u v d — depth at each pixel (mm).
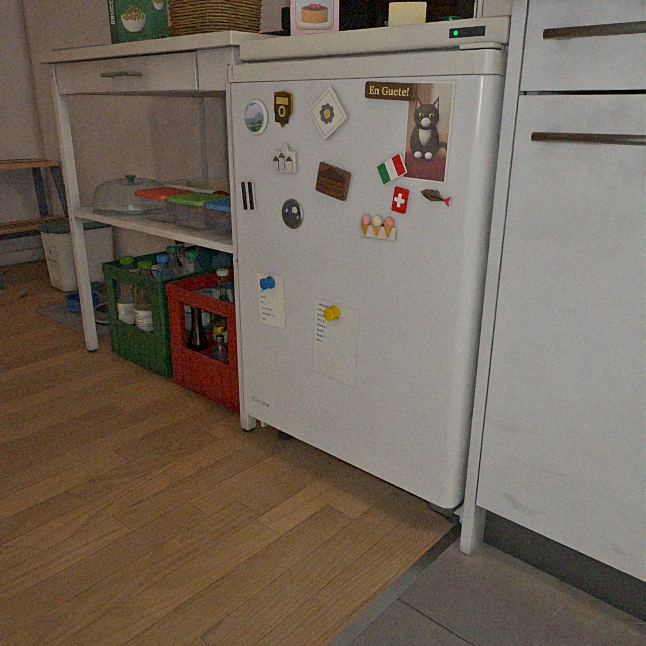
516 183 834
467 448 1018
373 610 939
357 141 964
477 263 894
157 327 1704
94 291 2392
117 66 1440
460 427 982
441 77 842
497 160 868
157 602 954
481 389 955
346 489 1238
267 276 1186
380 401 1068
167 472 1293
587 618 928
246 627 909
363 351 1066
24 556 1050
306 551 1065
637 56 701
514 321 886
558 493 907
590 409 842
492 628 909
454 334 931
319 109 990
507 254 868
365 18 1197
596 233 780
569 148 776
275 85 1051
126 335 1835
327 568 1026
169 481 1262
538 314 859
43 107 2869
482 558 1049
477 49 819
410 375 1009
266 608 943
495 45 796
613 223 763
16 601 954
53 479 1267
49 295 2501
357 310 1052
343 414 1139
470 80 816
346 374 1107
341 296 1069
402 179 925
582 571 968
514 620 923
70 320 2204
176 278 1679
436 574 1014
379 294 1011
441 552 1062
